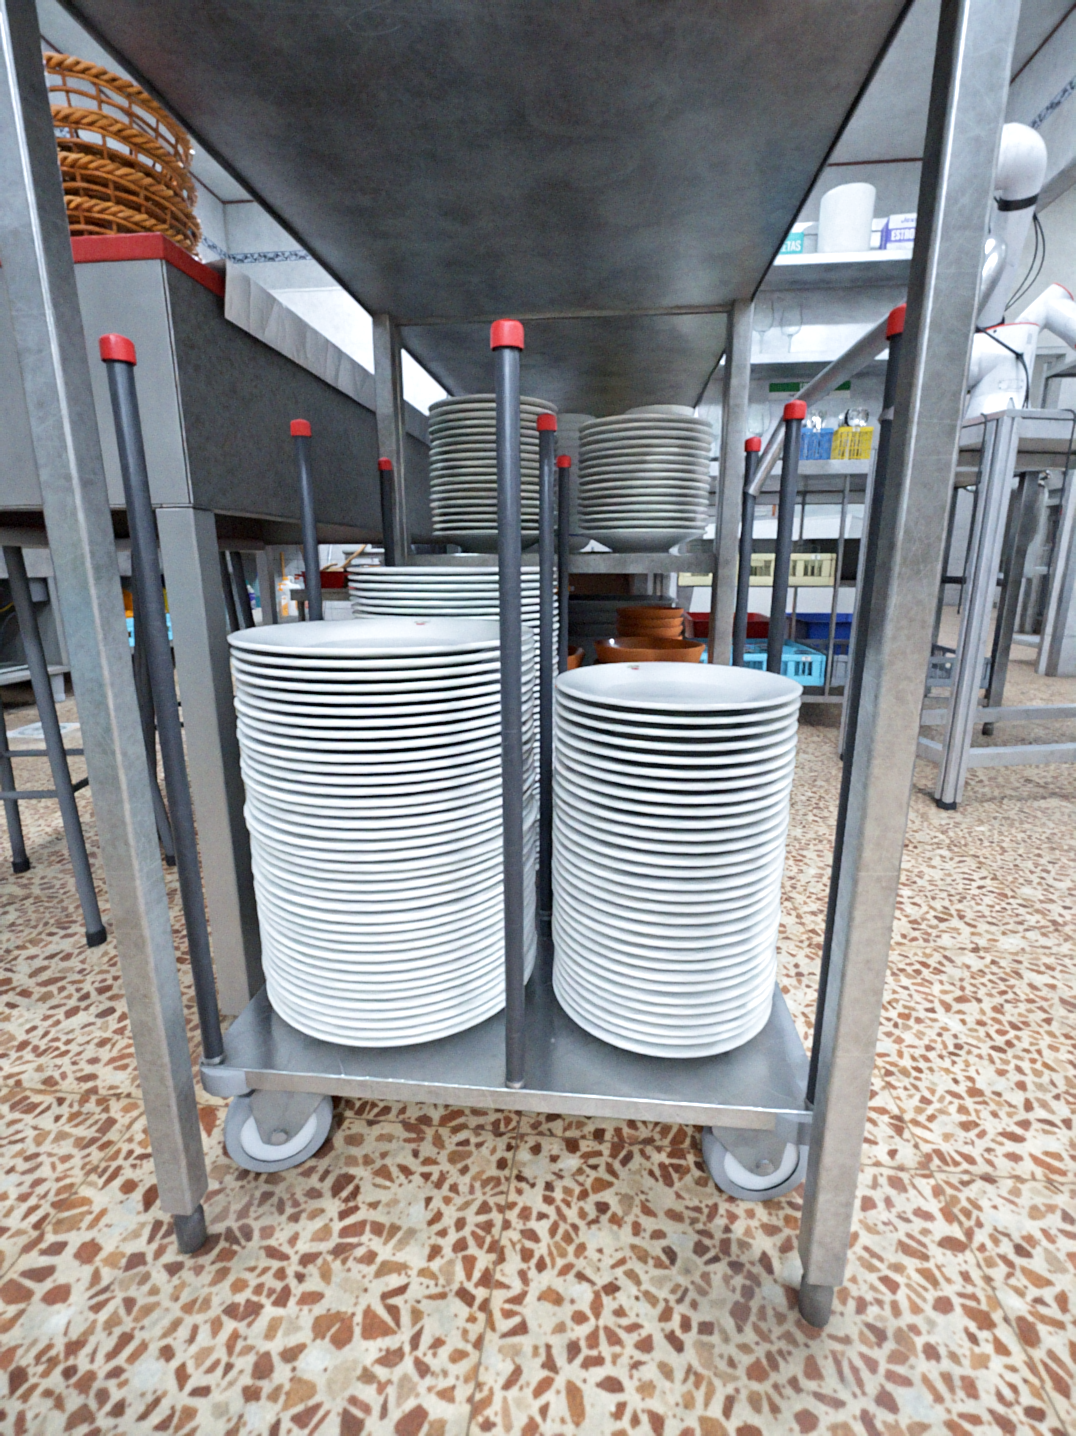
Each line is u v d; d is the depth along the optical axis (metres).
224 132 0.555
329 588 2.229
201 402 0.670
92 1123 0.694
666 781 0.510
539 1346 0.497
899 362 0.369
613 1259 0.558
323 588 2.221
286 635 0.631
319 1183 0.627
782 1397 0.466
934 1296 0.530
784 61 0.477
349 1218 0.593
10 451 0.667
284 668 0.559
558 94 0.510
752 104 0.522
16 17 0.364
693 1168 0.642
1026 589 5.306
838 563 2.152
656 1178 0.631
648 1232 0.581
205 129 0.551
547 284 0.860
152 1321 0.513
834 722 2.409
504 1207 0.603
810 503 3.203
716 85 0.501
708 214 0.687
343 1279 0.543
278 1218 0.594
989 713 1.970
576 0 0.425
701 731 0.489
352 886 0.530
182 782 0.515
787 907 1.125
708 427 1.088
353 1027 0.560
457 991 0.572
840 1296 0.530
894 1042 0.809
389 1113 0.706
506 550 0.444
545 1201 0.609
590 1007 0.579
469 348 1.119
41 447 0.409
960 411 0.351
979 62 0.316
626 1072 0.562
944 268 0.337
